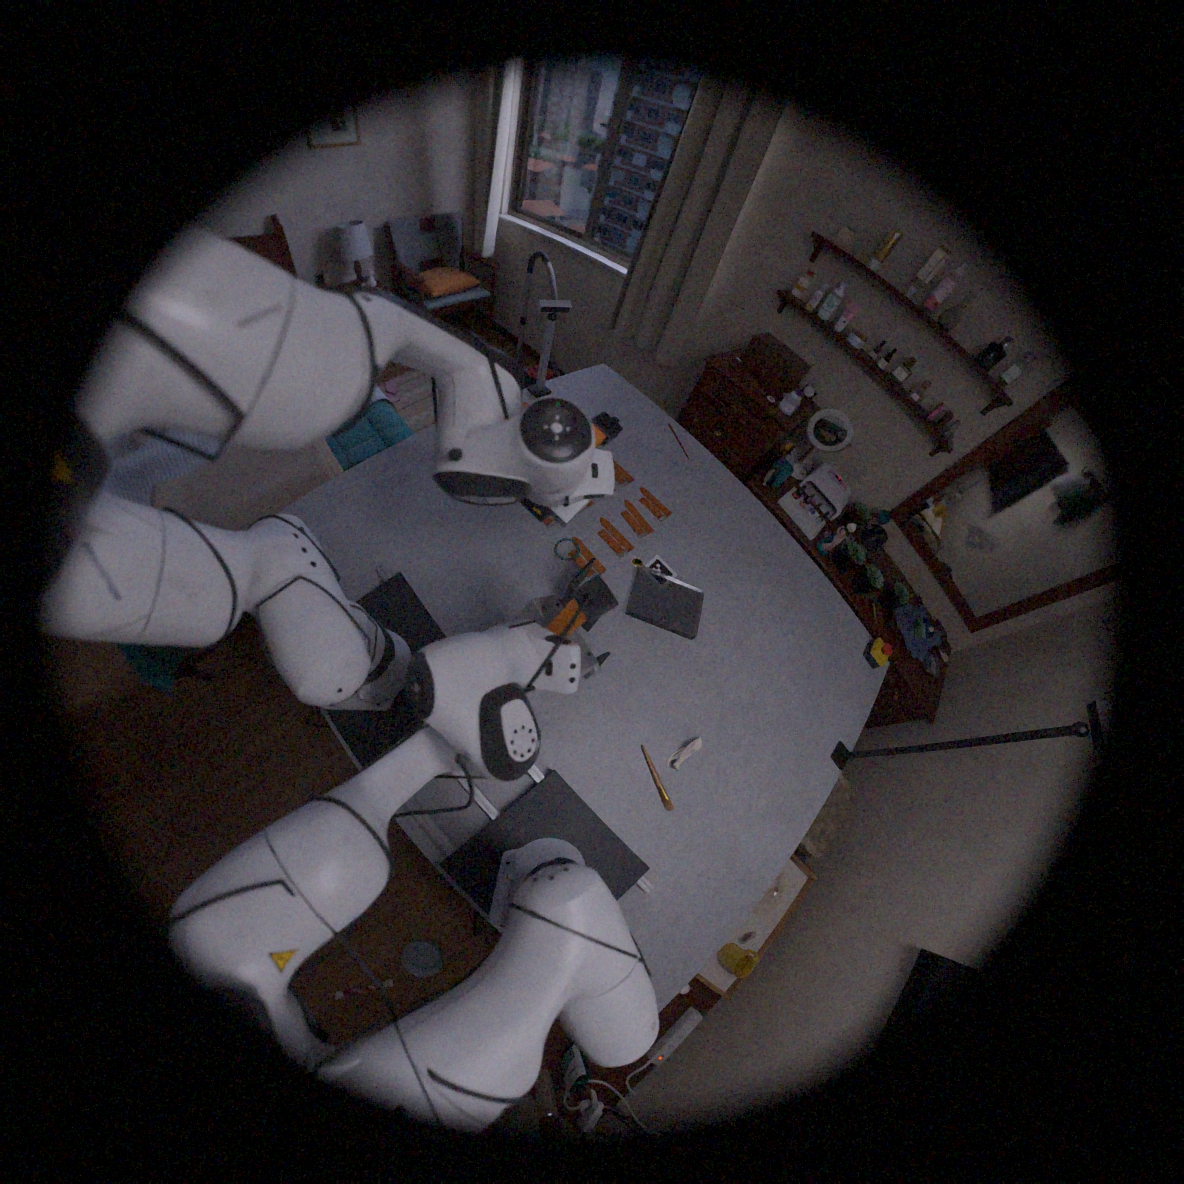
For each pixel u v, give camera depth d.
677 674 0.817
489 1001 0.195
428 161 1.346
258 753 1.172
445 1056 0.147
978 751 0.822
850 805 1.079
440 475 0.352
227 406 0.117
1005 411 0.712
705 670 0.835
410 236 1.660
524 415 0.312
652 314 1.392
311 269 1.498
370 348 0.181
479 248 1.801
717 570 0.955
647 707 0.773
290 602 0.308
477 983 0.215
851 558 1.168
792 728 0.826
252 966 0.129
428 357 0.281
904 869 0.745
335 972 0.894
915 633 1.169
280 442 0.171
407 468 0.872
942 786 0.860
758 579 0.978
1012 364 0.625
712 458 1.134
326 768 1.240
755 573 0.983
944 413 0.889
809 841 1.001
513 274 2.016
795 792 0.761
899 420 1.045
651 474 1.036
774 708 0.836
